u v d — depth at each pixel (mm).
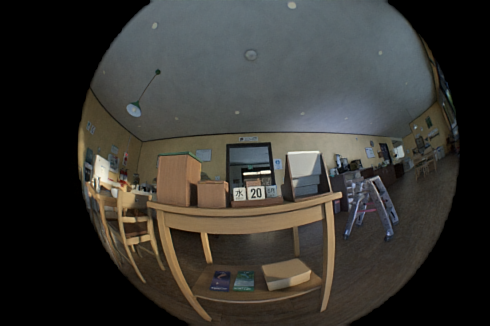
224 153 2935
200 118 2333
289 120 2879
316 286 262
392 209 798
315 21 725
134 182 1892
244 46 1083
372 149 3882
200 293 180
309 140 3463
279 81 1728
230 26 772
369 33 602
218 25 717
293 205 339
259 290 289
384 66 1051
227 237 1715
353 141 3805
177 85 1367
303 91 1967
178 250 864
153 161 2454
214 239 1551
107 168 718
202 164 2736
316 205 384
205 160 2779
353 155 3566
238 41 998
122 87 680
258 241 1558
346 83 1700
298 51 1200
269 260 953
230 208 333
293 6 558
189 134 2859
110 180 833
